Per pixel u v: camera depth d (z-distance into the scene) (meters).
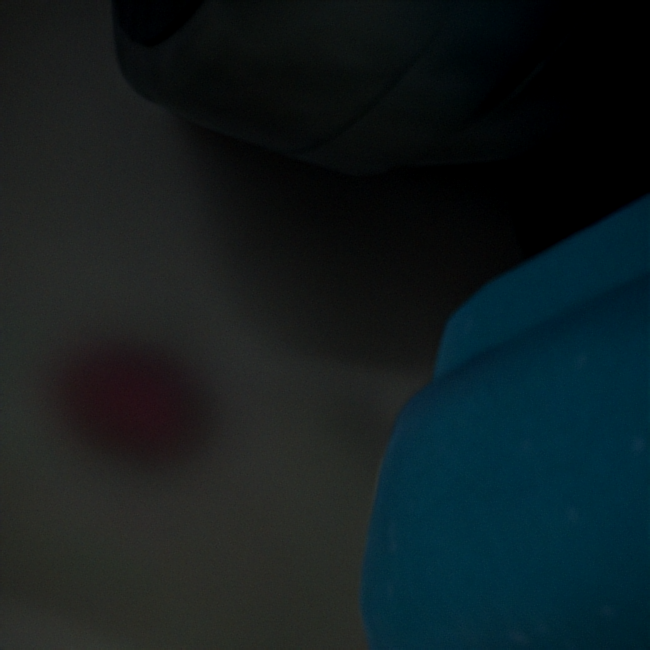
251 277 0.072
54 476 0.065
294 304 0.072
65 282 0.069
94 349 0.068
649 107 0.066
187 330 0.070
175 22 0.055
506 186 0.079
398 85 0.051
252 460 0.069
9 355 0.066
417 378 0.073
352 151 0.057
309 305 0.073
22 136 0.070
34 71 0.072
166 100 0.058
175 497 0.067
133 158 0.072
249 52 0.052
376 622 0.052
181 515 0.067
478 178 0.079
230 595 0.066
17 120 0.071
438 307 0.075
